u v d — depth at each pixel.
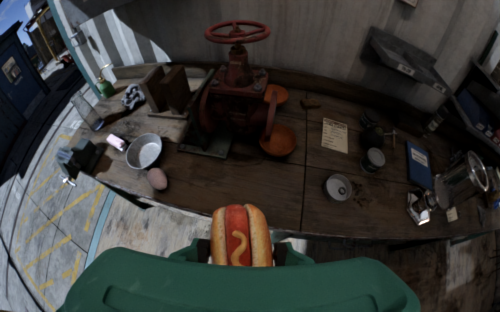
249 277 0.091
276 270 0.098
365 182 0.535
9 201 1.105
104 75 0.915
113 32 0.633
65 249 1.039
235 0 0.492
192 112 0.422
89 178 1.476
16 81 1.451
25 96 1.900
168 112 0.667
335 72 0.698
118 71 0.810
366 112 0.621
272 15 0.550
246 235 0.133
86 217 1.255
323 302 0.069
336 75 0.706
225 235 0.138
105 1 0.303
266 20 0.573
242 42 0.273
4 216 0.934
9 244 0.751
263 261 0.132
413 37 0.416
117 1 0.315
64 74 3.141
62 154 0.442
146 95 0.583
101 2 0.302
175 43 0.680
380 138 0.535
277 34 0.614
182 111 0.667
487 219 0.379
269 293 0.078
